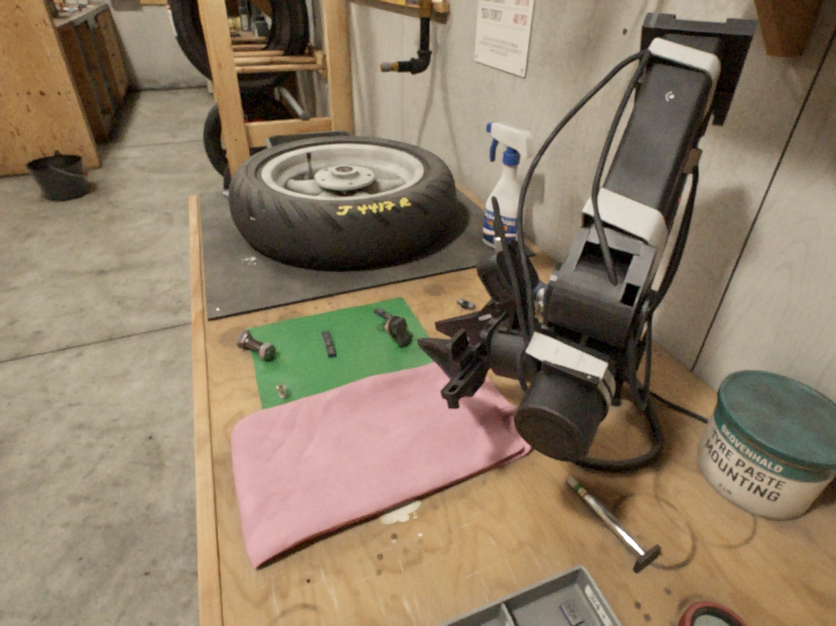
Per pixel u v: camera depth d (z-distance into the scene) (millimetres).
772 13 451
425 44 1216
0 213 3121
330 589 436
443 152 1339
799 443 468
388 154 1099
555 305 372
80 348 2061
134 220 3092
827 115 483
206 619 413
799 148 512
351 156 1126
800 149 512
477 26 1047
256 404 616
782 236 545
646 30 409
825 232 505
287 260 872
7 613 1226
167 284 2490
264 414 572
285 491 498
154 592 1276
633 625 420
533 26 879
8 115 3461
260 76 2486
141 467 1588
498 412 589
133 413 1775
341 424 578
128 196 3406
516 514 503
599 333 365
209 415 601
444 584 443
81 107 3646
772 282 566
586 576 426
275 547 447
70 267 2599
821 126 490
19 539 1381
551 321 390
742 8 538
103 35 5082
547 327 408
